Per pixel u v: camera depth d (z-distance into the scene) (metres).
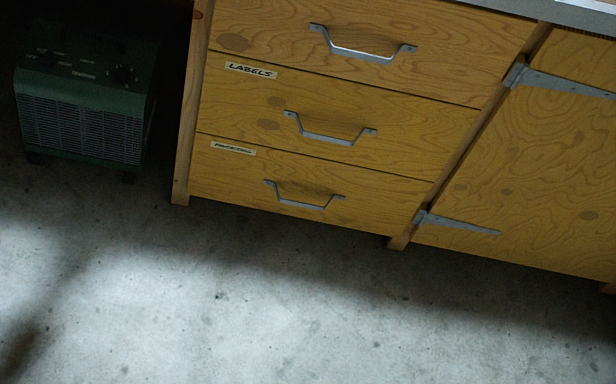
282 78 1.620
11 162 2.119
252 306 2.069
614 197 1.802
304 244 2.152
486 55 1.485
